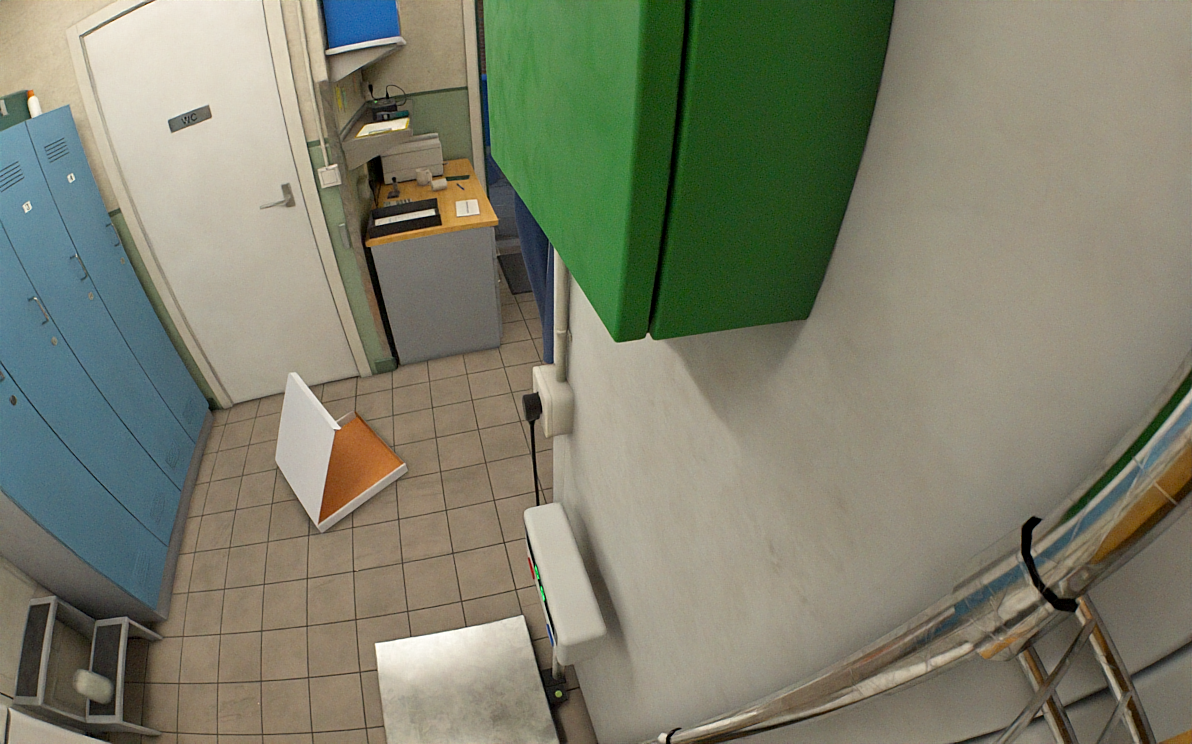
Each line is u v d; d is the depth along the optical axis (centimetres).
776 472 23.5
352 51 132.2
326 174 155.2
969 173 9.0
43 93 78.5
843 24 9.2
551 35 15.3
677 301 16.2
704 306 16.7
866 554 17.0
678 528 38.4
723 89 10.7
